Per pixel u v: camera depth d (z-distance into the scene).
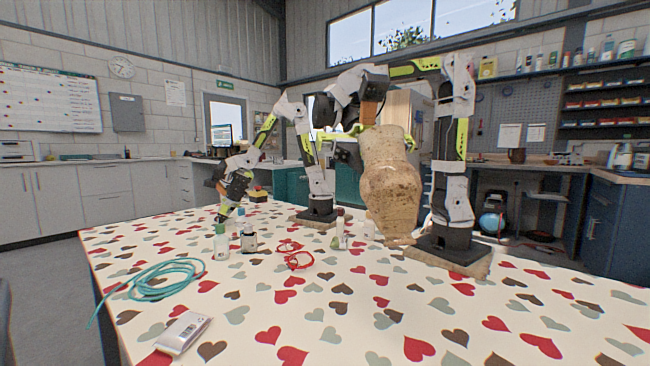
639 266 1.542
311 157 0.851
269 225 0.866
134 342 0.354
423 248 0.615
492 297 0.457
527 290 0.479
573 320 0.397
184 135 4.123
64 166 2.741
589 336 0.364
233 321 0.396
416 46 3.697
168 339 0.337
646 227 1.506
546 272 0.547
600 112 2.544
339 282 0.507
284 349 0.341
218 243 0.593
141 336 0.365
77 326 1.474
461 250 0.582
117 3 3.334
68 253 2.465
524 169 2.433
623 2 2.313
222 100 4.579
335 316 0.407
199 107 4.267
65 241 2.771
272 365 0.317
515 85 2.950
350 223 0.887
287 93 5.498
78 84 3.077
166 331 0.348
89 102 3.171
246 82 4.933
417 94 2.805
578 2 2.557
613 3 2.341
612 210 1.651
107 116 3.333
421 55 3.600
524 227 3.071
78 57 3.064
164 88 3.825
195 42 4.156
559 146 2.777
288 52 5.412
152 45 3.689
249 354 0.333
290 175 2.212
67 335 1.405
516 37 2.908
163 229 0.825
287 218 0.948
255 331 0.374
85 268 2.165
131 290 0.472
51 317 1.551
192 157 3.483
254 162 0.820
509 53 2.965
